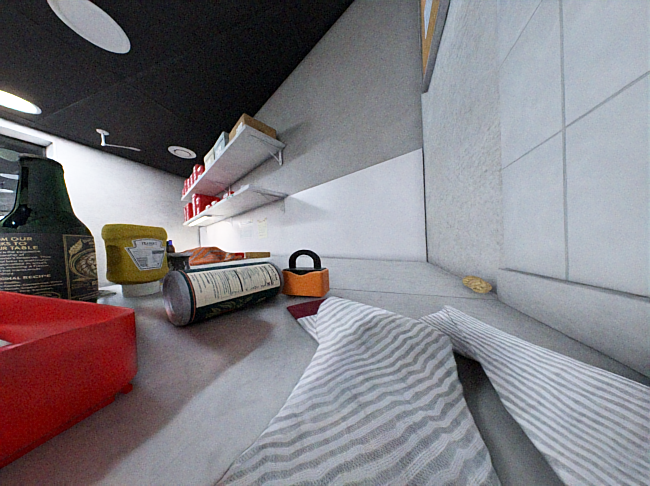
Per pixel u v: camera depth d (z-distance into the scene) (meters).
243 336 0.132
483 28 0.229
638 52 0.086
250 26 0.861
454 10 0.316
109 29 0.858
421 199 0.628
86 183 1.775
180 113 1.401
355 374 0.082
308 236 1.048
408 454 0.052
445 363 0.087
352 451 0.054
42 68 1.032
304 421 0.064
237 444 0.059
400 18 0.654
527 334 0.124
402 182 0.669
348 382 0.078
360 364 0.088
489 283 0.240
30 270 0.165
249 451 0.055
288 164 1.161
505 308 0.172
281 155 1.196
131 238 0.247
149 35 0.887
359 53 0.775
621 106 0.093
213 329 0.144
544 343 0.112
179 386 0.085
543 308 0.137
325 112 0.923
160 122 1.493
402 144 0.670
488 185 0.233
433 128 0.483
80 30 0.858
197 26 0.857
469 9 0.263
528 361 0.079
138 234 0.253
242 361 0.103
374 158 0.750
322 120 0.940
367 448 0.054
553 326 0.129
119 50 0.946
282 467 0.050
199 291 0.143
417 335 0.099
